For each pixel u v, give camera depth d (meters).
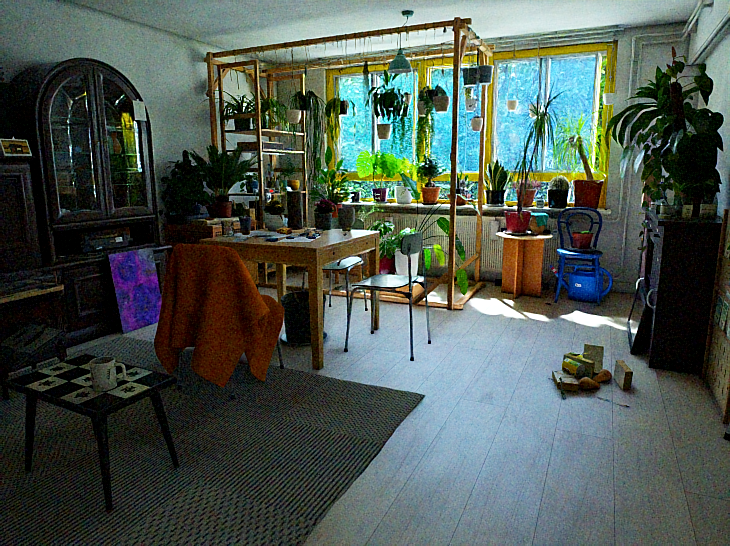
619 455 2.086
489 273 5.424
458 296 4.779
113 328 3.724
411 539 1.619
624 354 3.241
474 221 5.279
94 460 2.056
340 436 2.250
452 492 1.858
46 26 3.589
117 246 3.864
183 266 2.590
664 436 2.230
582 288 4.530
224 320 2.552
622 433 2.262
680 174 2.929
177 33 4.648
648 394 2.655
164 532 1.641
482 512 1.746
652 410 2.476
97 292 3.599
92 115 3.538
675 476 1.933
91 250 3.664
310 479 1.933
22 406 2.531
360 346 3.429
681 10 3.984
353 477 1.945
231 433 2.277
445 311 4.272
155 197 4.107
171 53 4.652
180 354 2.709
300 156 6.196
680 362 2.935
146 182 4.014
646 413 2.446
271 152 5.420
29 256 3.211
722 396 2.450
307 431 2.294
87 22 3.873
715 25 3.224
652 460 2.045
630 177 4.649
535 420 2.393
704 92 2.922
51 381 1.891
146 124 3.980
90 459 2.063
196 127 5.017
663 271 2.892
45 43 3.594
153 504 1.782
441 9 4.016
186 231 4.617
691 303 2.858
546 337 3.588
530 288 4.753
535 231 4.747
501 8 3.987
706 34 3.526
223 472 1.978
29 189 3.154
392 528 1.670
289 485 1.896
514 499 1.814
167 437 1.972
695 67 4.317
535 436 2.248
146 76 4.421
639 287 3.656
